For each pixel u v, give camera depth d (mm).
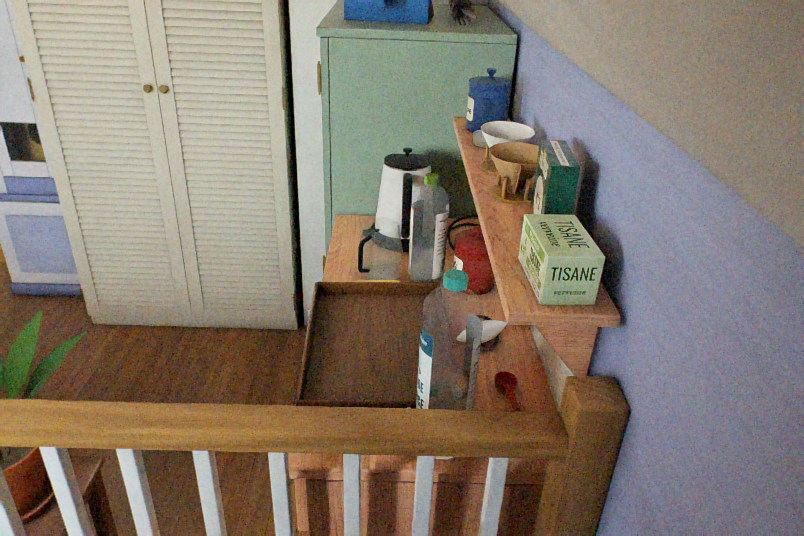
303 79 2269
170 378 2440
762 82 288
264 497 1956
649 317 756
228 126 2302
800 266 482
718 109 401
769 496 512
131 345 2616
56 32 2140
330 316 1313
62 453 876
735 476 562
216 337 2688
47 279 2896
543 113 1320
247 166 2369
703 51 336
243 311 2685
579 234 861
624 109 858
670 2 325
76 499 920
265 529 1854
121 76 2212
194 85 2232
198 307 2674
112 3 2089
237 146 2331
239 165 2369
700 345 632
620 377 844
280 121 2283
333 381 1128
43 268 2863
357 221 1745
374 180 1754
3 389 2349
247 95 2250
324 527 1018
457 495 983
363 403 1039
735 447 563
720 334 594
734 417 566
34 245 2806
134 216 2468
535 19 1160
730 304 579
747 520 542
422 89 1632
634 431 791
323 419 849
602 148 943
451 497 985
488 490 905
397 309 1346
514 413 874
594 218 971
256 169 2385
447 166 1735
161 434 823
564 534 916
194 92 2233
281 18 2150
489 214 1092
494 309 1370
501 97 1465
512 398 1084
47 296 2922
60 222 2751
